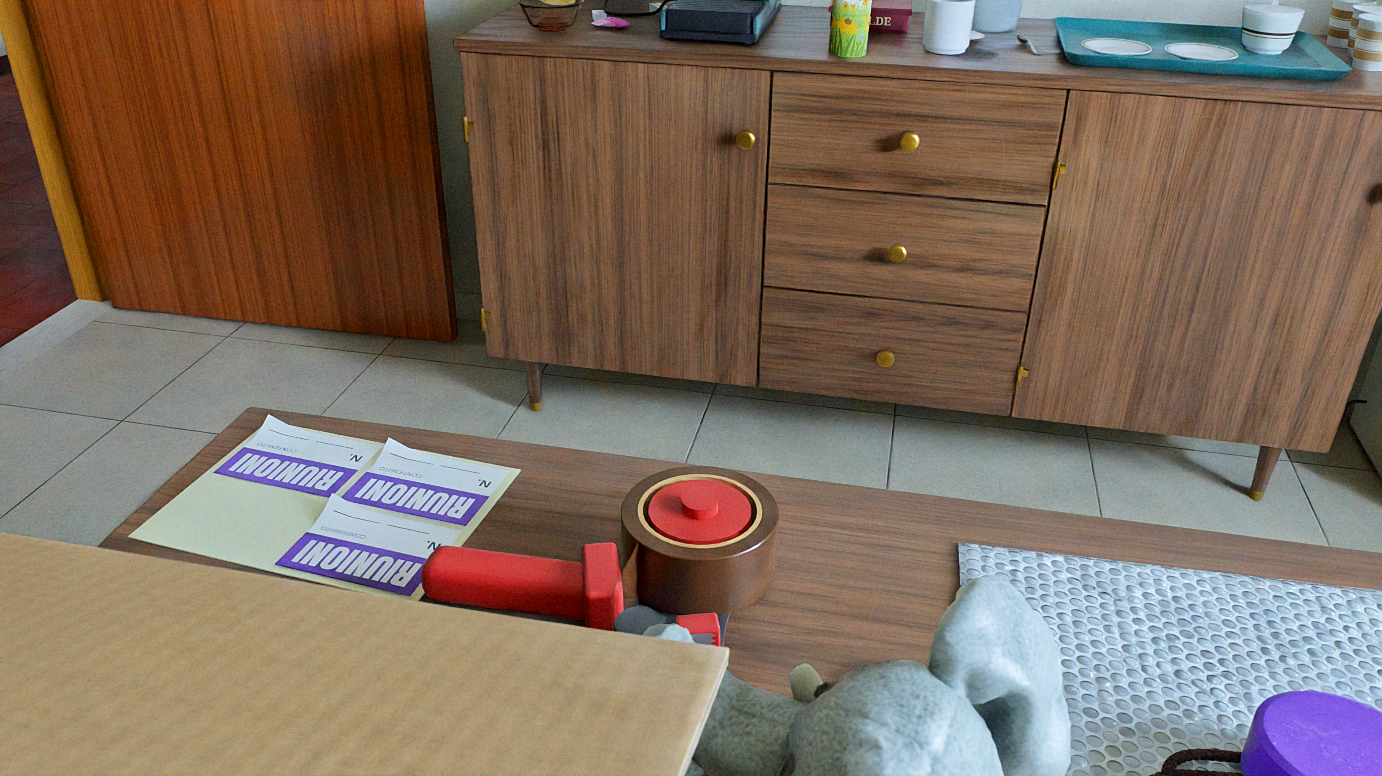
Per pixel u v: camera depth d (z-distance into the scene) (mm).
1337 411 1921
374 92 2360
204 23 2360
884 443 2281
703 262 2048
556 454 878
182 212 2608
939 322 2004
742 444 2274
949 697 400
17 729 253
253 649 307
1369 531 2030
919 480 2166
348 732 267
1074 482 2163
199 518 799
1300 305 1845
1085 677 665
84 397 2419
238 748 254
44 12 2424
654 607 719
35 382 2475
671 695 301
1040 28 2042
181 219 2619
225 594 345
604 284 2116
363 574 745
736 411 2388
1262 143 1735
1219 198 1790
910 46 1904
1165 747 618
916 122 1838
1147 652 683
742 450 2254
